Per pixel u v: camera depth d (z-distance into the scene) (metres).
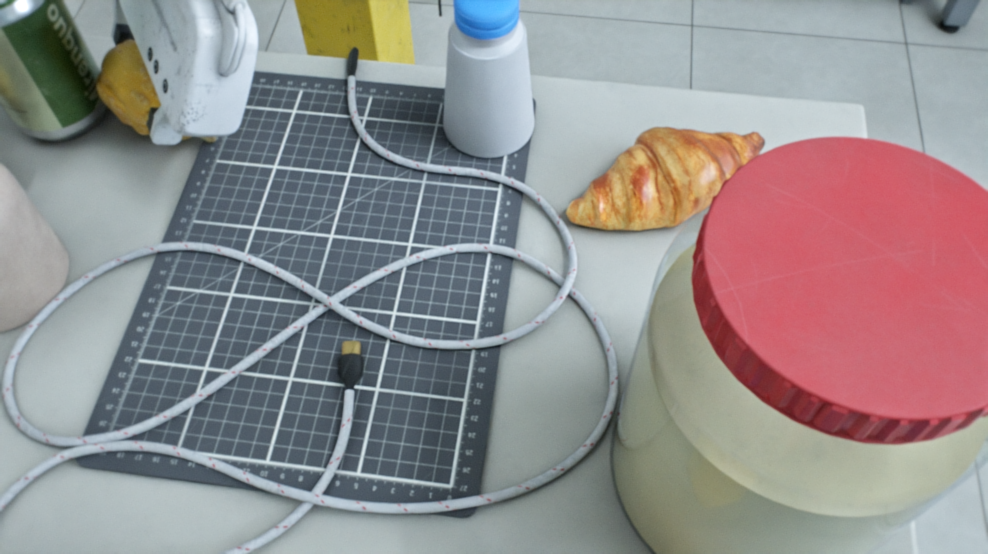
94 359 0.511
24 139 0.603
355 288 0.526
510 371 0.504
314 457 0.474
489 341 0.505
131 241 0.556
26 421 0.491
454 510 0.457
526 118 0.573
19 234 0.489
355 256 0.543
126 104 0.560
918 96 1.588
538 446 0.479
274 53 0.645
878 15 1.703
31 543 0.454
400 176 0.577
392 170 0.580
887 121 1.557
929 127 1.548
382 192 0.570
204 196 0.570
